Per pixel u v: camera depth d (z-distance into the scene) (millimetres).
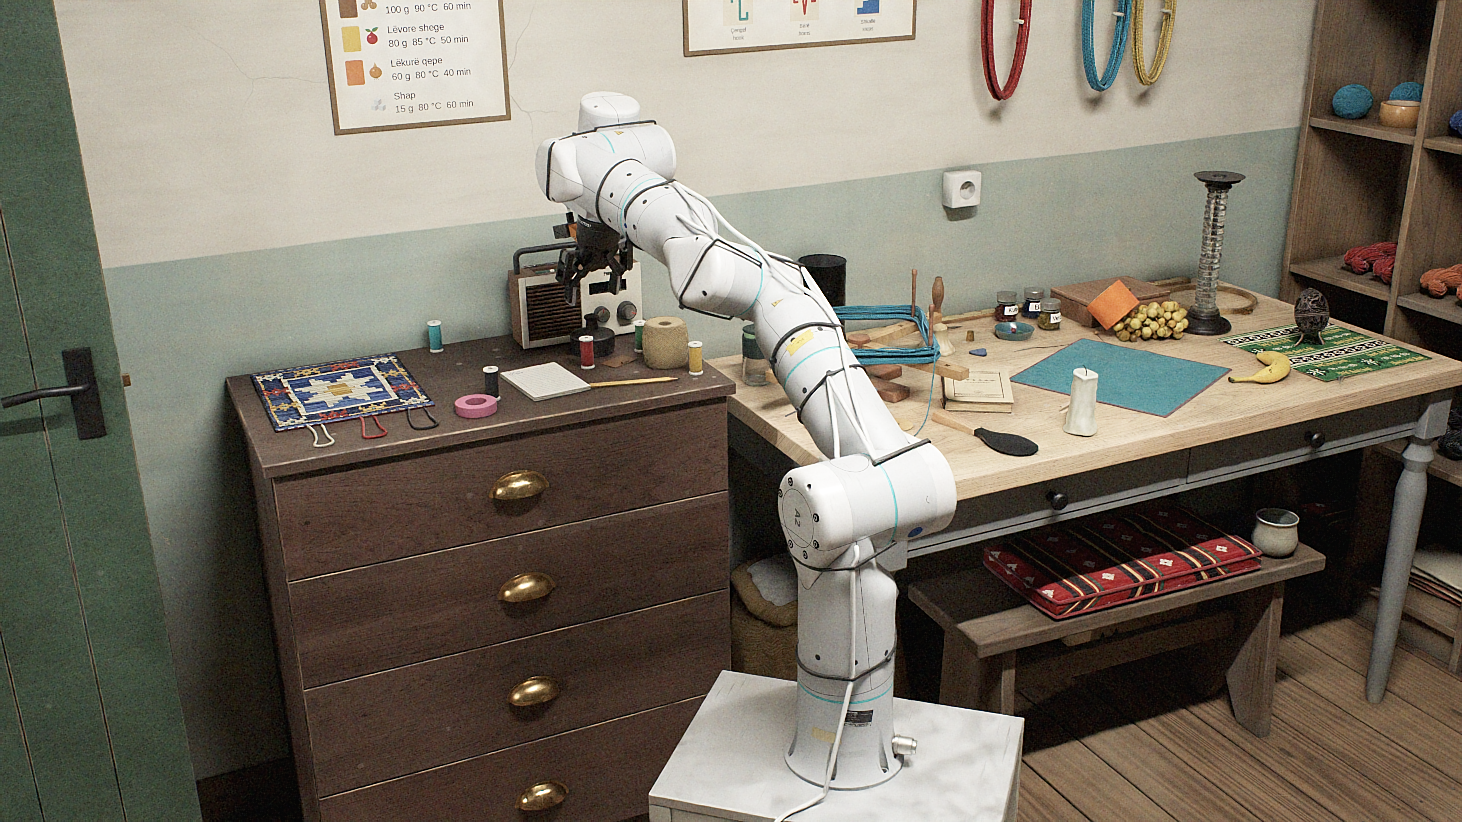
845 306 2825
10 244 2106
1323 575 3562
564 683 2505
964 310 3170
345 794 2387
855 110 2880
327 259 2516
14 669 2311
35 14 2026
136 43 2271
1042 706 3128
